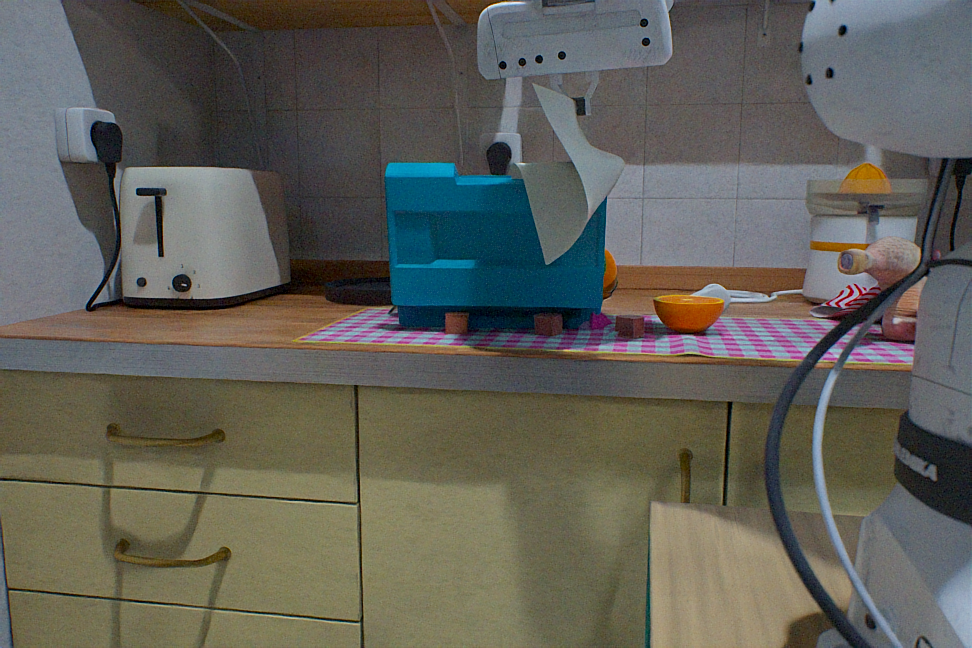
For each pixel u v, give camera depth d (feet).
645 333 2.996
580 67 2.732
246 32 4.603
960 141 1.213
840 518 2.165
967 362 1.286
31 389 3.050
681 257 4.400
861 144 4.157
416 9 4.058
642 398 2.664
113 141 3.497
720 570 1.862
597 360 2.585
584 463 2.733
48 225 3.410
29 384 3.048
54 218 3.444
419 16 4.217
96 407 3.015
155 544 3.068
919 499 1.355
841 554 1.107
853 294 3.462
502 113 4.436
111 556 3.110
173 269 3.524
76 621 3.186
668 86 4.269
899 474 1.435
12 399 3.071
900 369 2.436
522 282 2.902
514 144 4.335
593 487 2.742
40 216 3.361
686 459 2.633
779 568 1.873
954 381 1.309
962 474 1.283
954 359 1.307
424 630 2.936
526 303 2.931
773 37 4.145
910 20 1.109
